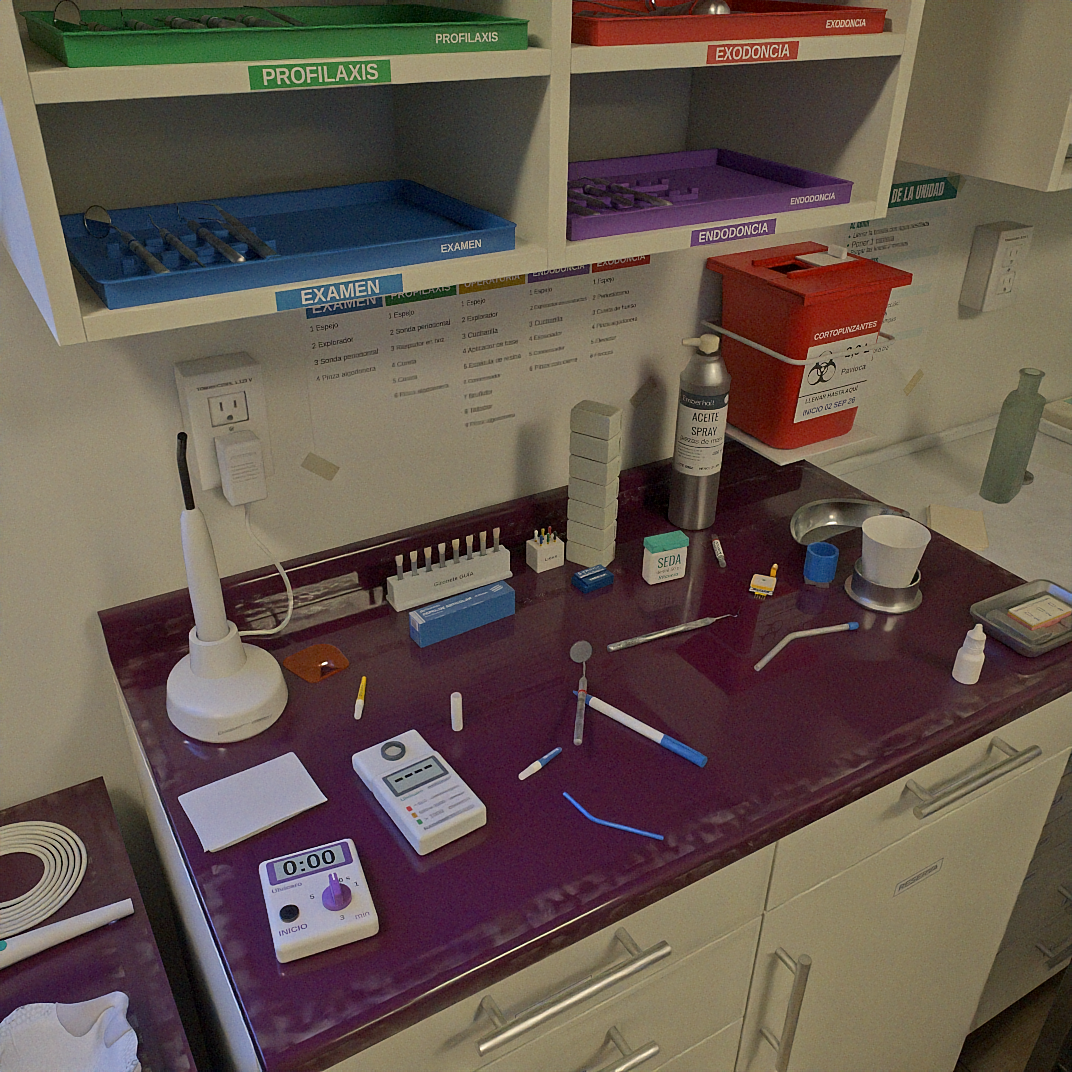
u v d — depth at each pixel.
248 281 0.659
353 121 0.912
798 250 1.226
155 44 0.576
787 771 0.876
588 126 1.035
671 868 0.784
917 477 1.471
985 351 1.564
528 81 0.721
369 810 0.832
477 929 0.733
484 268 0.735
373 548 1.098
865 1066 1.260
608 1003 0.868
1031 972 1.556
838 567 1.163
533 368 1.142
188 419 0.934
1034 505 1.400
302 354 0.994
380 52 0.638
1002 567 1.260
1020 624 1.040
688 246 0.821
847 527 1.240
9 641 0.971
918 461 1.517
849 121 0.911
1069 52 0.969
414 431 1.099
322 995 0.686
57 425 0.905
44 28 0.586
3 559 0.934
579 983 0.828
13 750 1.024
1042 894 1.423
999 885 1.220
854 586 1.106
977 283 1.443
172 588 1.034
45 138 0.796
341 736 0.908
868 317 1.154
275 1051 0.651
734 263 1.174
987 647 1.034
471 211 0.791
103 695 1.048
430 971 0.703
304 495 1.065
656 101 1.063
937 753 0.921
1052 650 1.031
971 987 1.333
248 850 0.794
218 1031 0.985
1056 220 1.510
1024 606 1.058
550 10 0.677
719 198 0.901
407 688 0.967
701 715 0.938
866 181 0.911
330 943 0.710
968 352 1.543
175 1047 0.812
